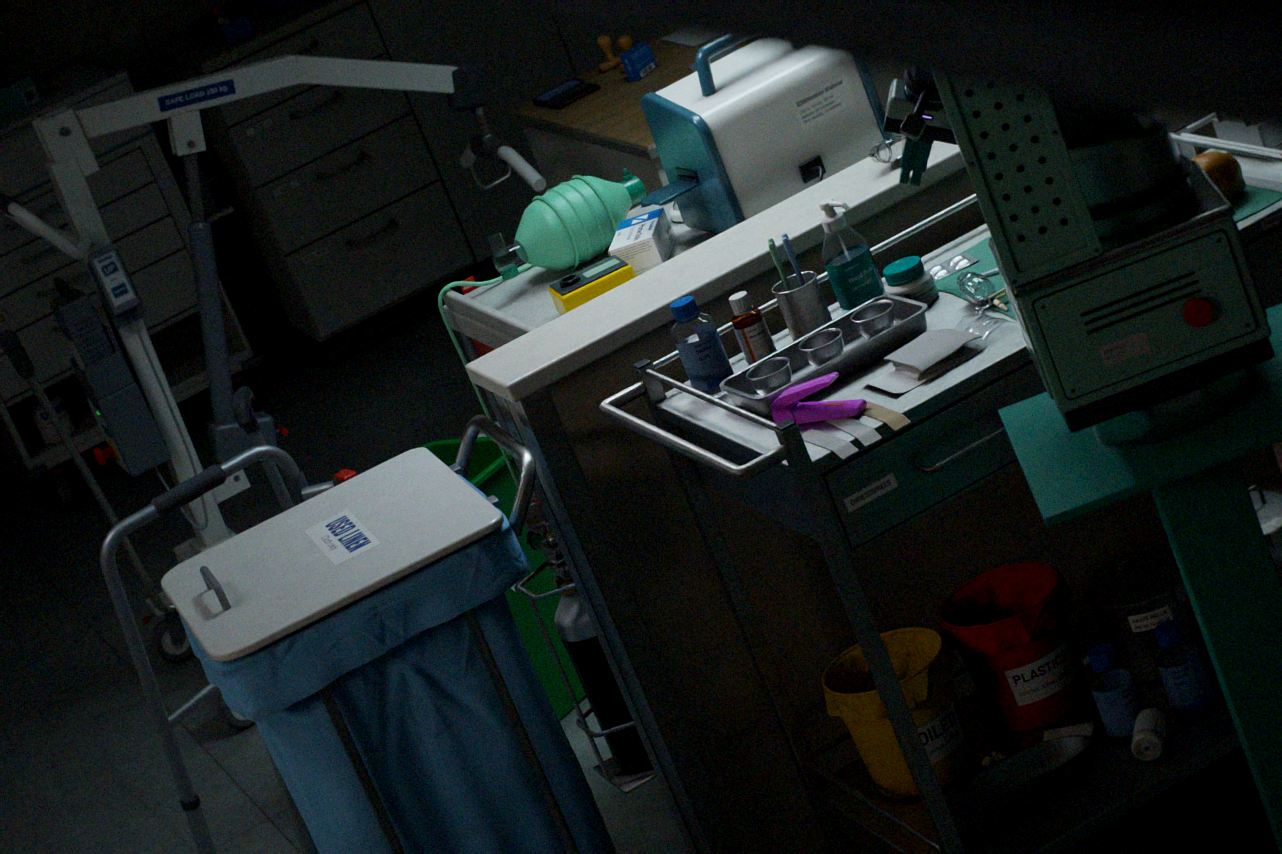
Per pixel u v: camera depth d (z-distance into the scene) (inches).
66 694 274.66
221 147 330.56
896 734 162.09
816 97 190.55
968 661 178.26
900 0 25.37
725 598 181.95
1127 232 139.12
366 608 166.95
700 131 187.66
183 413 340.57
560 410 176.06
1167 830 183.54
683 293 176.41
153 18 339.67
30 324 318.67
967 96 135.49
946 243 183.24
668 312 176.16
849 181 183.68
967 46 24.65
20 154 315.20
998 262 142.67
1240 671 147.20
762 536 182.14
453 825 172.74
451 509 172.32
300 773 172.36
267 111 324.57
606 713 196.42
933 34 25.11
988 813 168.55
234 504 305.16
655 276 181.17
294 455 312.08
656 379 171.83
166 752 206.33
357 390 323.96
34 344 318.71
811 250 180.09
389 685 169.81
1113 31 22.37
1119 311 138.79
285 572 173.24
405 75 257.62
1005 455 160.97
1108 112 137.58
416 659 169.77
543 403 175.52
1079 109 137.99
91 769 256.40
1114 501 138.53
